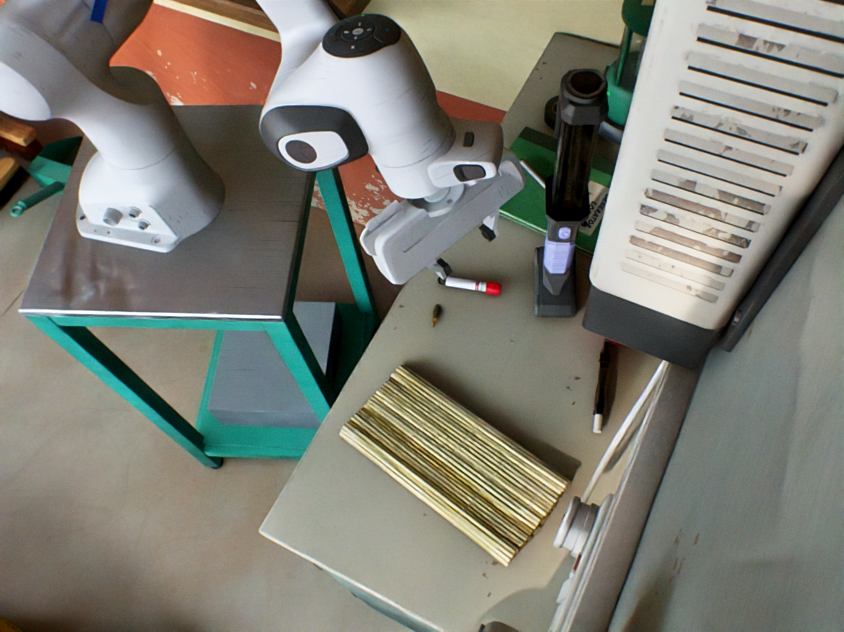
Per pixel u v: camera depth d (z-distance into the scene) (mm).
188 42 1696
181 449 1772
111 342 1933
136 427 1809
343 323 1735
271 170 1117
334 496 830
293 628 1556
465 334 916
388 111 671
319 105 681
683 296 474
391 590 776
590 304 546
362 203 1951
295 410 1529
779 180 356
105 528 1693
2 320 1994
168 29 1690
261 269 1031
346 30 658
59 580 1644
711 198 387
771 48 298
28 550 1682
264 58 1609
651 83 344
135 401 1343
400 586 777
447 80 1393
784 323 334
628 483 550
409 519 810
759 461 272
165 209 1013
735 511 277
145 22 1710
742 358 412
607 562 524
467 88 1385
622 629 437
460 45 1300
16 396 1878
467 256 971
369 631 1541
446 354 904
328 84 665
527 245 972
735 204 378
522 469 819
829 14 277
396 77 653
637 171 397
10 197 2197
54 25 750
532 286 941
